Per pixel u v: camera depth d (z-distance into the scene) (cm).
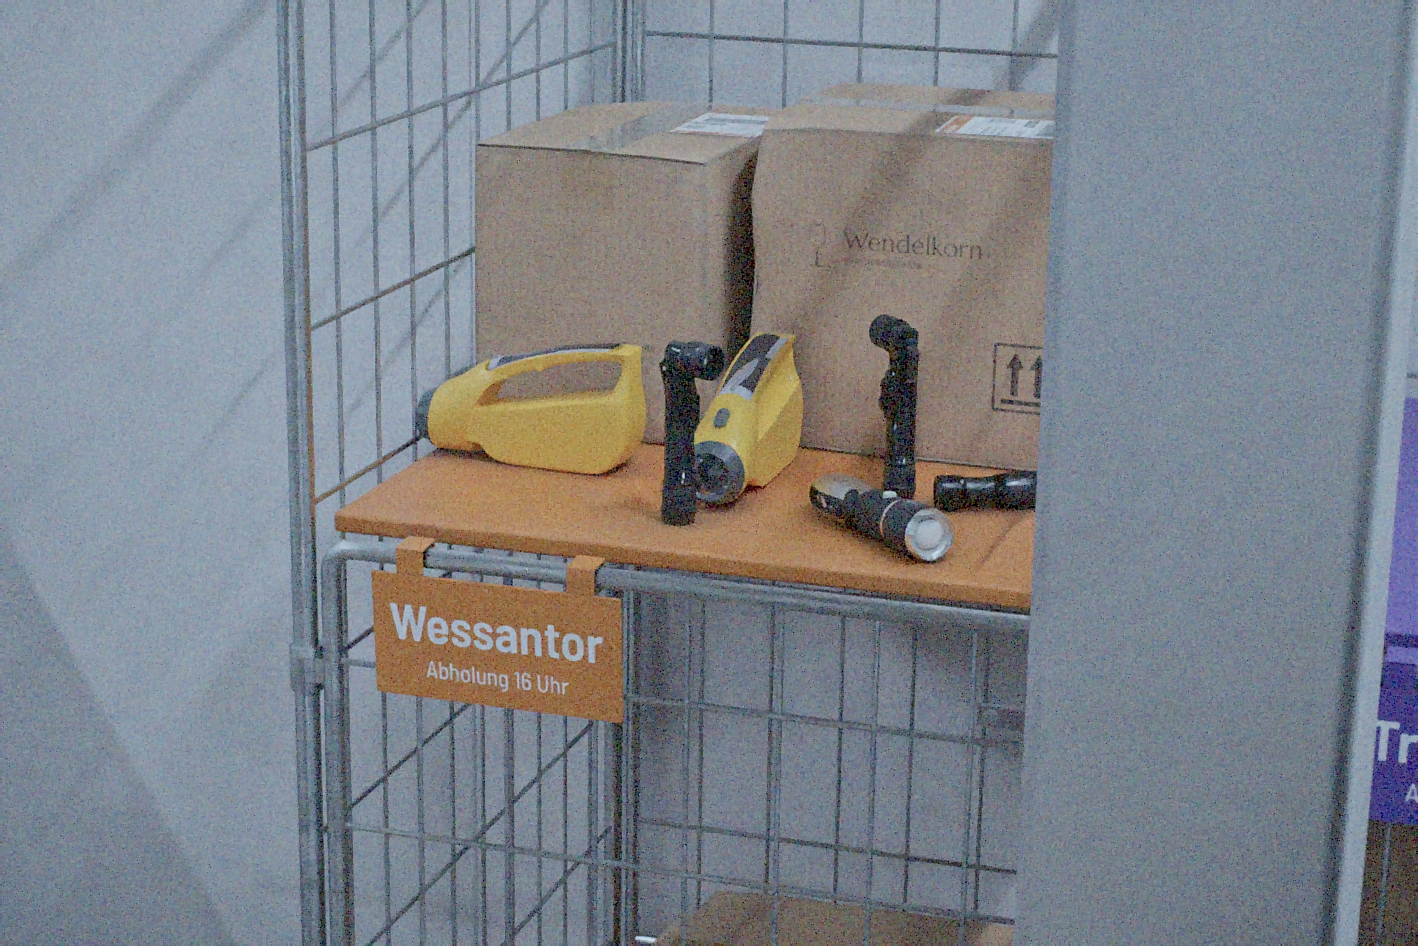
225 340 326.0
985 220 248.2
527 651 230.5
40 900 355.1
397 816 335.8
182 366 328.7
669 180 252.7
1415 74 71.5
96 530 338.2
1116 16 71.9
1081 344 74.5
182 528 334.4
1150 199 72.9
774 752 318.4
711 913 270.2
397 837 336.6
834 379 256.5
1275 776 76.0
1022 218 247.1
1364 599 74.5
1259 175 71.9
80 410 334.5
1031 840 78.7
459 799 332.6
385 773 257.2
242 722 339.0
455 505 239.9
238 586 334.2
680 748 321.9
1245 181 72.0
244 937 347.1
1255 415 73.6
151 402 331.2
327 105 314.3
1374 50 70.2
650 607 318.4
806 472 251.6
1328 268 72.0
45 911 355.3
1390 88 70.4
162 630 339.0
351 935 253.5
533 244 258.8
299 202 226.7
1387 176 71.0
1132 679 76.5
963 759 311.6
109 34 320.3
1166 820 77.2
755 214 254.9
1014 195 246.7
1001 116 258.2
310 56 313.4
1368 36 70.2
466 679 233.2
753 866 323.0
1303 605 74.5
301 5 222.8
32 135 326.7
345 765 239.8
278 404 326.1
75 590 341.3
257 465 329.1
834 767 316.7
